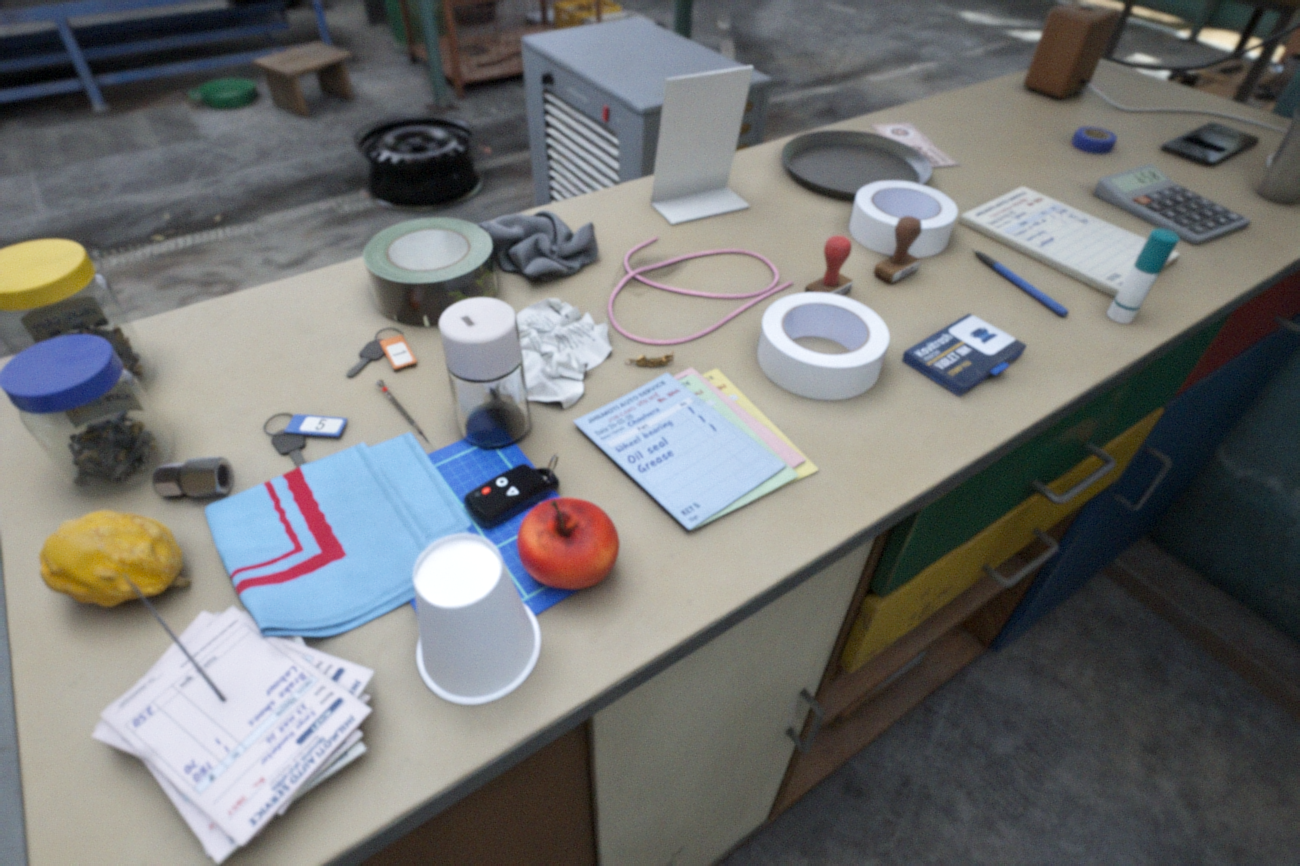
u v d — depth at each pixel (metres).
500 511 0.546
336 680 0.441
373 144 2.797
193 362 0.683
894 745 1.355
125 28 3.661
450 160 2.669
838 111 3.543
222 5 4.472
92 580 0.461
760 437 0.628
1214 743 1.375
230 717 0.421
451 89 3.602
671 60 1.673
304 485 0.574
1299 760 1.356
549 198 1.979
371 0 4.099
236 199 2.753
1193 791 1.311
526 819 0.615
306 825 0.405
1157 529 1.690
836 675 1.072
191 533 0.544
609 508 0.572
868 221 0.851
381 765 0.429
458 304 0.564
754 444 0.616
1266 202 0.981
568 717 0.457
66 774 0.420
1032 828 1.259
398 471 0.587
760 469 0.596
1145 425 0.941
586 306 0.765
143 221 2.619
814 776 1.215
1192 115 1.198
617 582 0.524
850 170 1.010
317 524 0.547
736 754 0.828
